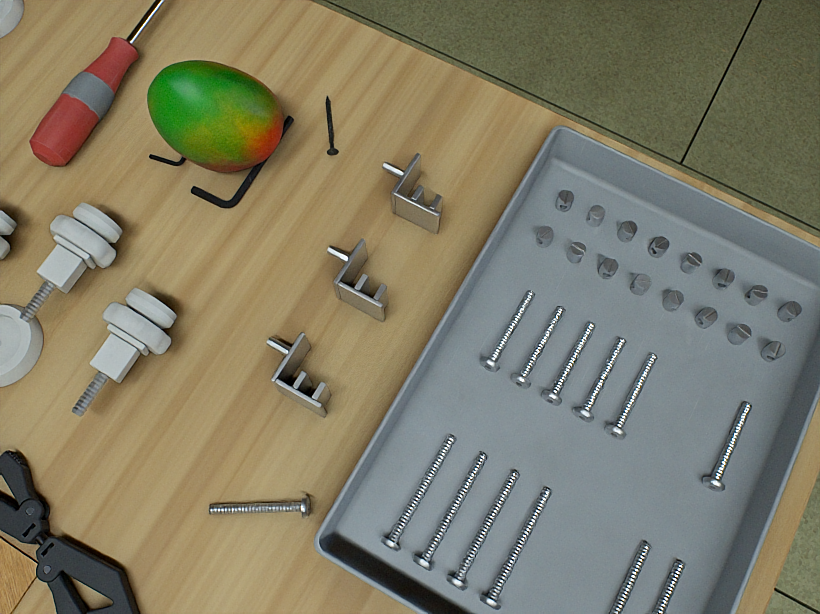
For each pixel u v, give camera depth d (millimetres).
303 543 439
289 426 463
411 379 432
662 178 480
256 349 479
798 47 1462
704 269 495
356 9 1492
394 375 474
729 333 477
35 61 556
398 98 544
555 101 1417
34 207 514
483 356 475
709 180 1360
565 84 1430
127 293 493
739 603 391
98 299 491
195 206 514
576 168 518
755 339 478
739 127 1398
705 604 423
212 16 570
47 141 502
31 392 470
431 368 471
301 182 520
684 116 1406
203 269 498
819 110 1412
